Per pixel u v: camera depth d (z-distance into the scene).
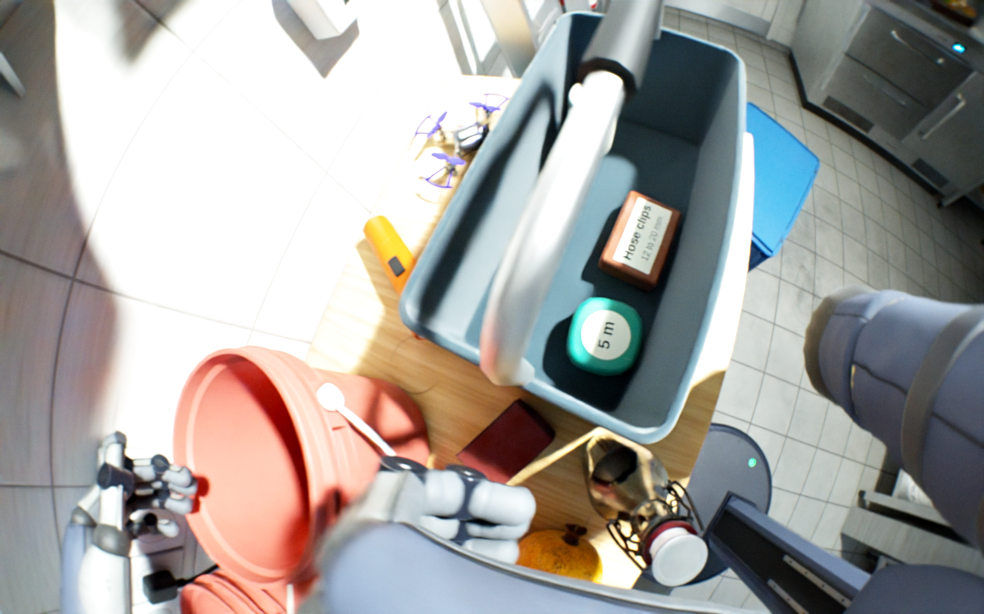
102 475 0.093
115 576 0.064
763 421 0.860
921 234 0.591
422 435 0.319
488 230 0.293
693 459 0.253
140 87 0.139
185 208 0.216
